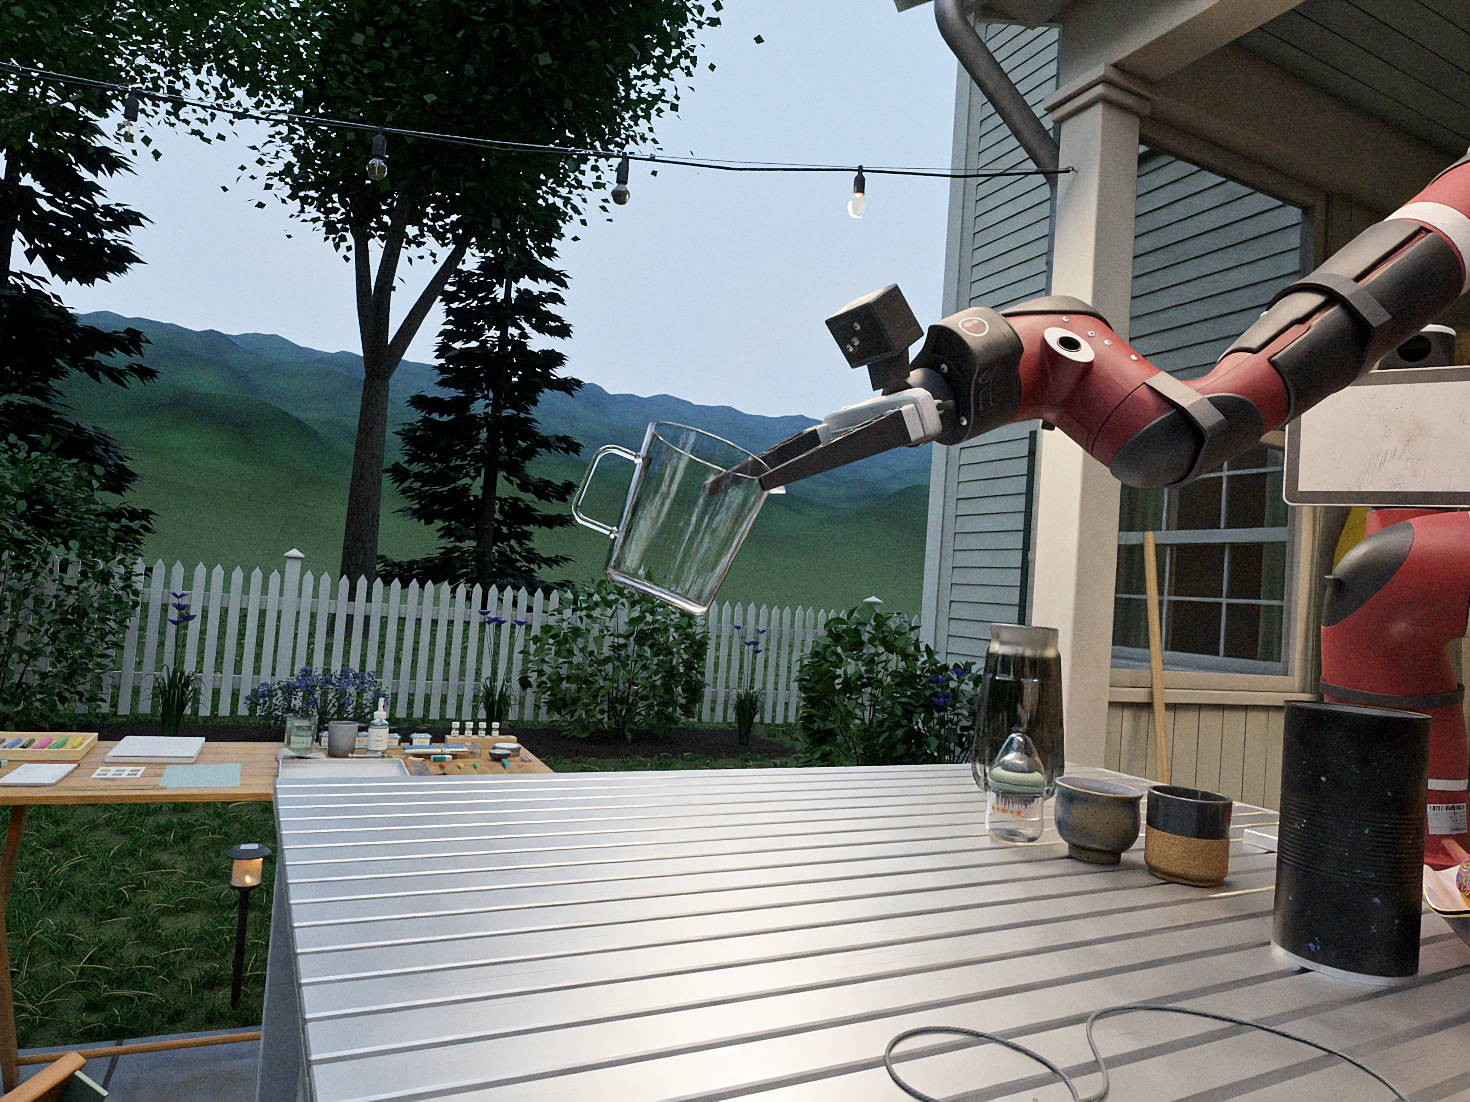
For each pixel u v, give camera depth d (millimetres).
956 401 730
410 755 2085
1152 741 2094
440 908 692
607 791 1129
